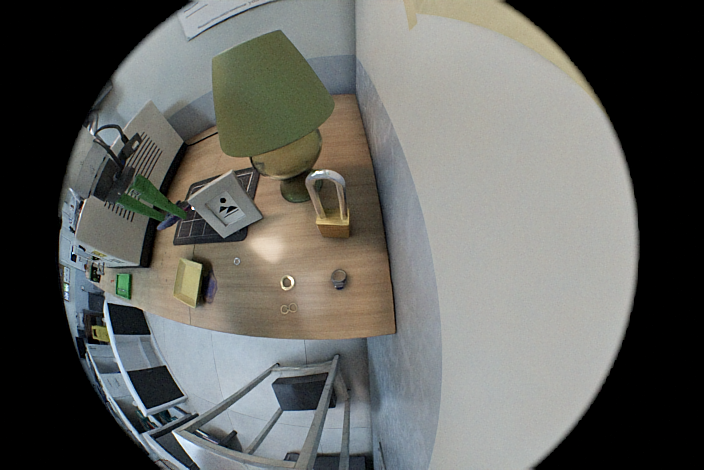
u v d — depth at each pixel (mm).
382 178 263
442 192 98
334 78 363
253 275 263
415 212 149
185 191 332
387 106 170
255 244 279
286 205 299
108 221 125
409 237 171
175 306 244
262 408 822
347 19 172
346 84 387
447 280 101
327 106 145
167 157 302
